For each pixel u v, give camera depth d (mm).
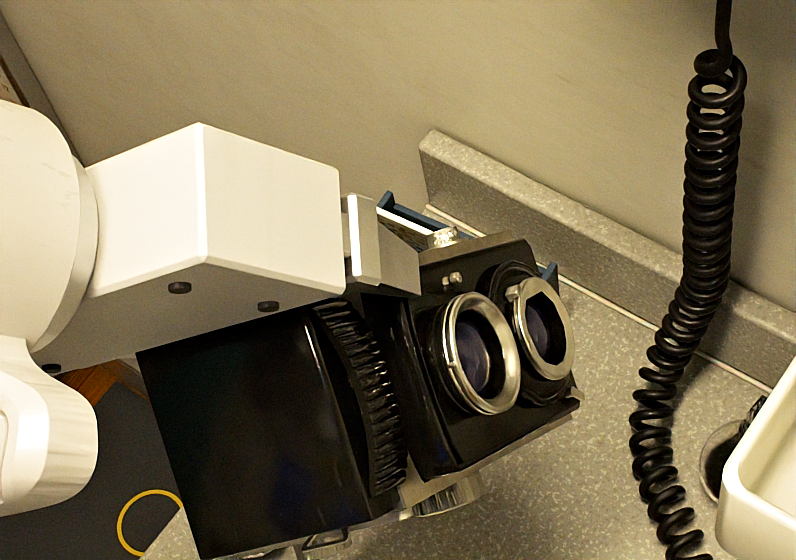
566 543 741
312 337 436
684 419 768
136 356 471
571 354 511
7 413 340
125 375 1829
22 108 382
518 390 472
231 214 369
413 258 451
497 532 748
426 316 461
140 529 1753
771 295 733
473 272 493
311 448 440
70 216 367
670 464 756
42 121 379
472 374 461
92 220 382
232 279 376
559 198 779
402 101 820
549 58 693
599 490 753
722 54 538
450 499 503
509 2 677
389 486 439
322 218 397
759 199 674
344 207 413
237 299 396
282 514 449
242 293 390
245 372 449
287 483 446
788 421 420
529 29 684
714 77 545
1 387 345
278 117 944
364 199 415
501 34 703
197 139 367
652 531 738
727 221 635
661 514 734
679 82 643
